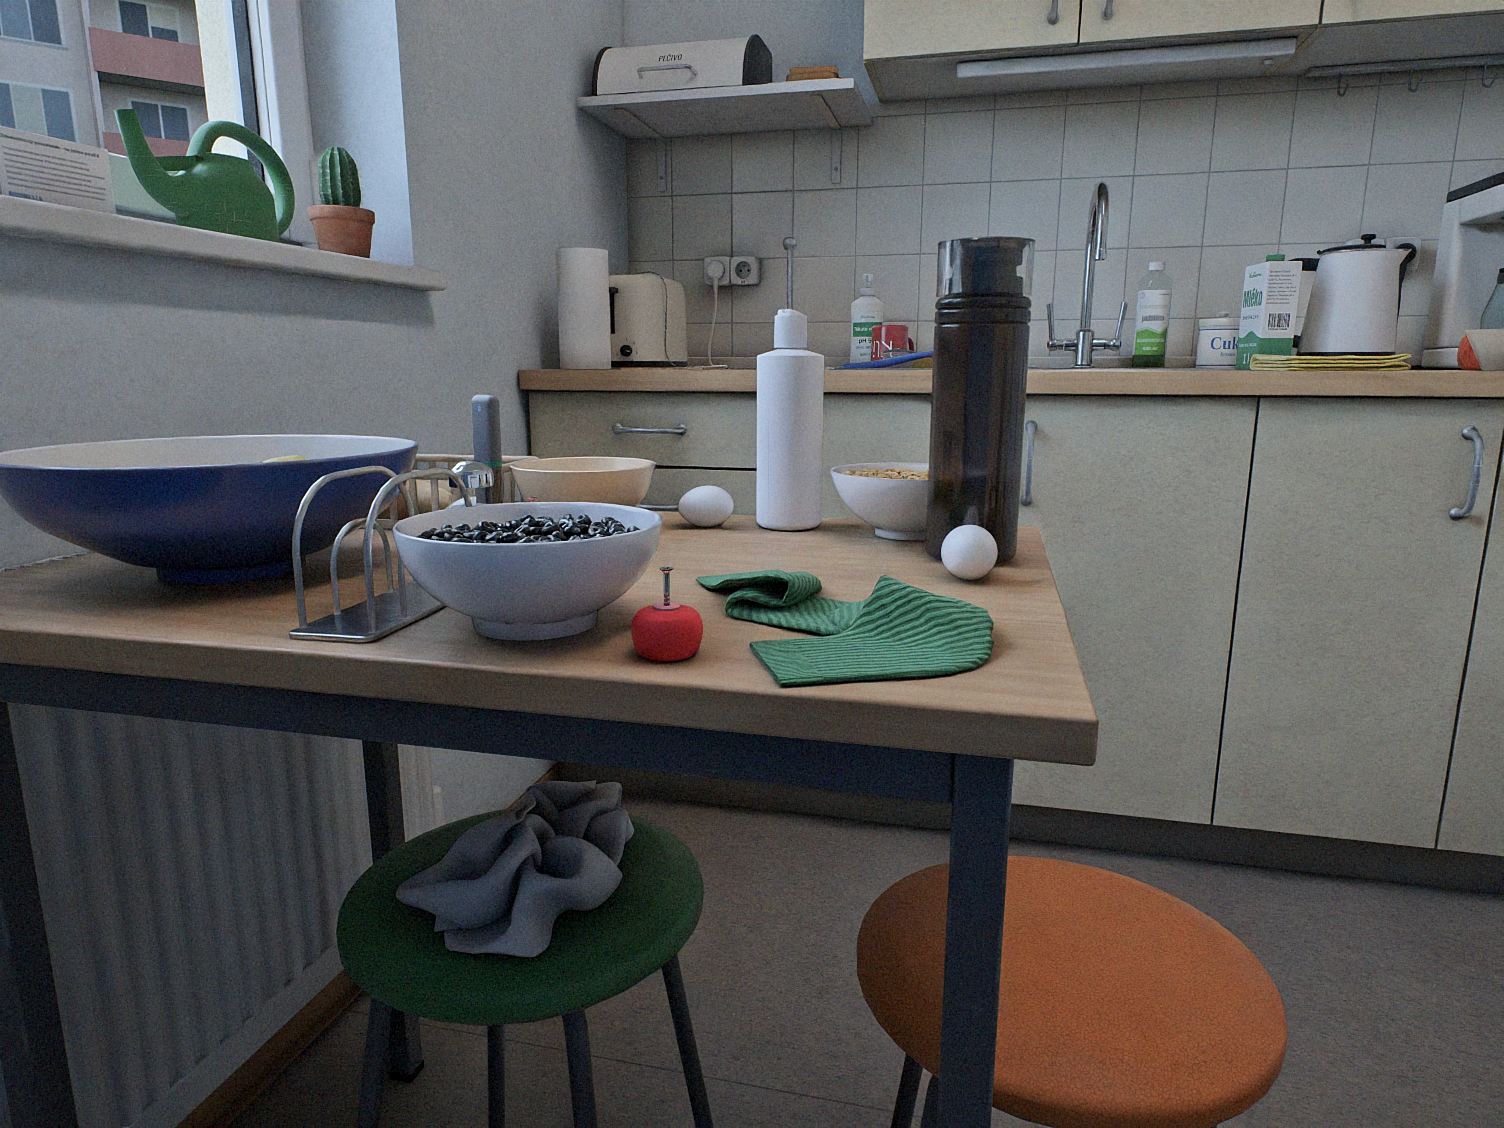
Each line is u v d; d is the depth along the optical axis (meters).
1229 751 1.666
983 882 0.504
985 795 0.494
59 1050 0.743
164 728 0.951
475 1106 1.189
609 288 1.913
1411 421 1.497
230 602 0.648
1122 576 1.650
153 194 1.085
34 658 0.588
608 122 2.134
